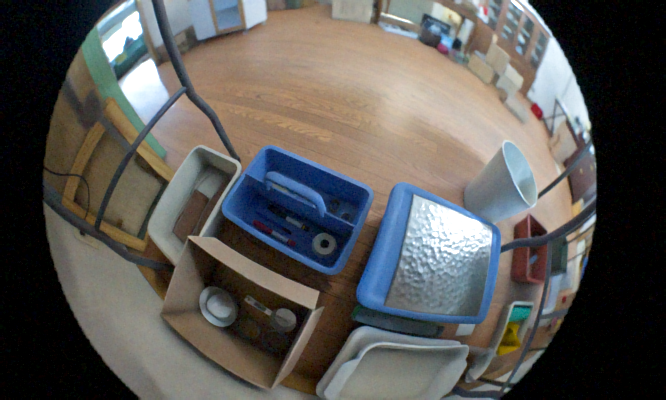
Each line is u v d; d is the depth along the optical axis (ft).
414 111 2.582
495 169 1.278
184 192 1.839
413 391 0.616
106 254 0.742
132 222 1.394
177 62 0.776
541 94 3.709
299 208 1.616
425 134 2.365
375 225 1.796
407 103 2.664
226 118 2.454
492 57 2.967
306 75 2.930
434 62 3.770
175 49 0.689
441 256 1.104
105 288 0.428
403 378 0.718
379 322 1.310
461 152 2.261
